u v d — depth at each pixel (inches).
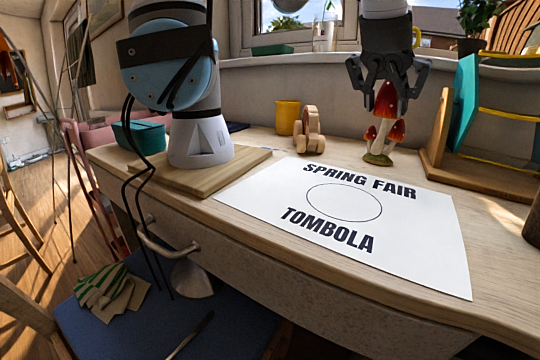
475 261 5.95
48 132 114.07
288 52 23.14
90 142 21.74
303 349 25.96
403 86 11.04
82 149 21.83
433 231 7.82
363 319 6.57
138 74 6.95
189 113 12.57
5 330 22.14
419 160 15.97
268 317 13.86
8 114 92.87
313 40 20.33
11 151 99.28
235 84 29.06
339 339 7.72
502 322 3.78
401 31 8.57
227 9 31.98
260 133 24.37
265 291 9.32
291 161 15.67
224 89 30.50
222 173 12.67
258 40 32.00
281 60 22.50
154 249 11.07
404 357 6.06
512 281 4.76
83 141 21.52
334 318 7.40
